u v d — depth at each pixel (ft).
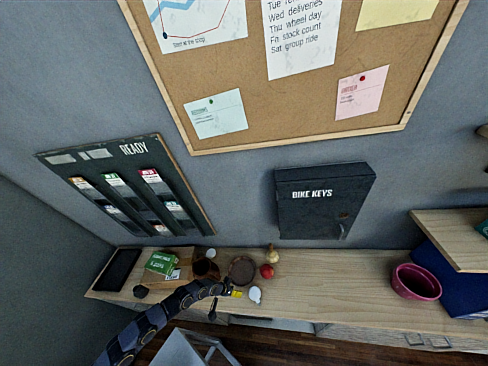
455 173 1.708
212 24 1.089
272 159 1.838
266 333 4.537
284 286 2.785
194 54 1.215
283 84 1.287
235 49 1.169
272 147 1.731
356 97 1.288
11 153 2.240
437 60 1.081
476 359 3.539
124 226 3.292
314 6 0.984
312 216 2.039
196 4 1.033
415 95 1.229
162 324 1.359
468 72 1.146
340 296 2.532
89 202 2.907
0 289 2.532
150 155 1.919
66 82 1.496
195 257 3.272
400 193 1.978
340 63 1.159
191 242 3.606
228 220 2.818
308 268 2.919
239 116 1.496
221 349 4.150
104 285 3.454
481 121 1.348
